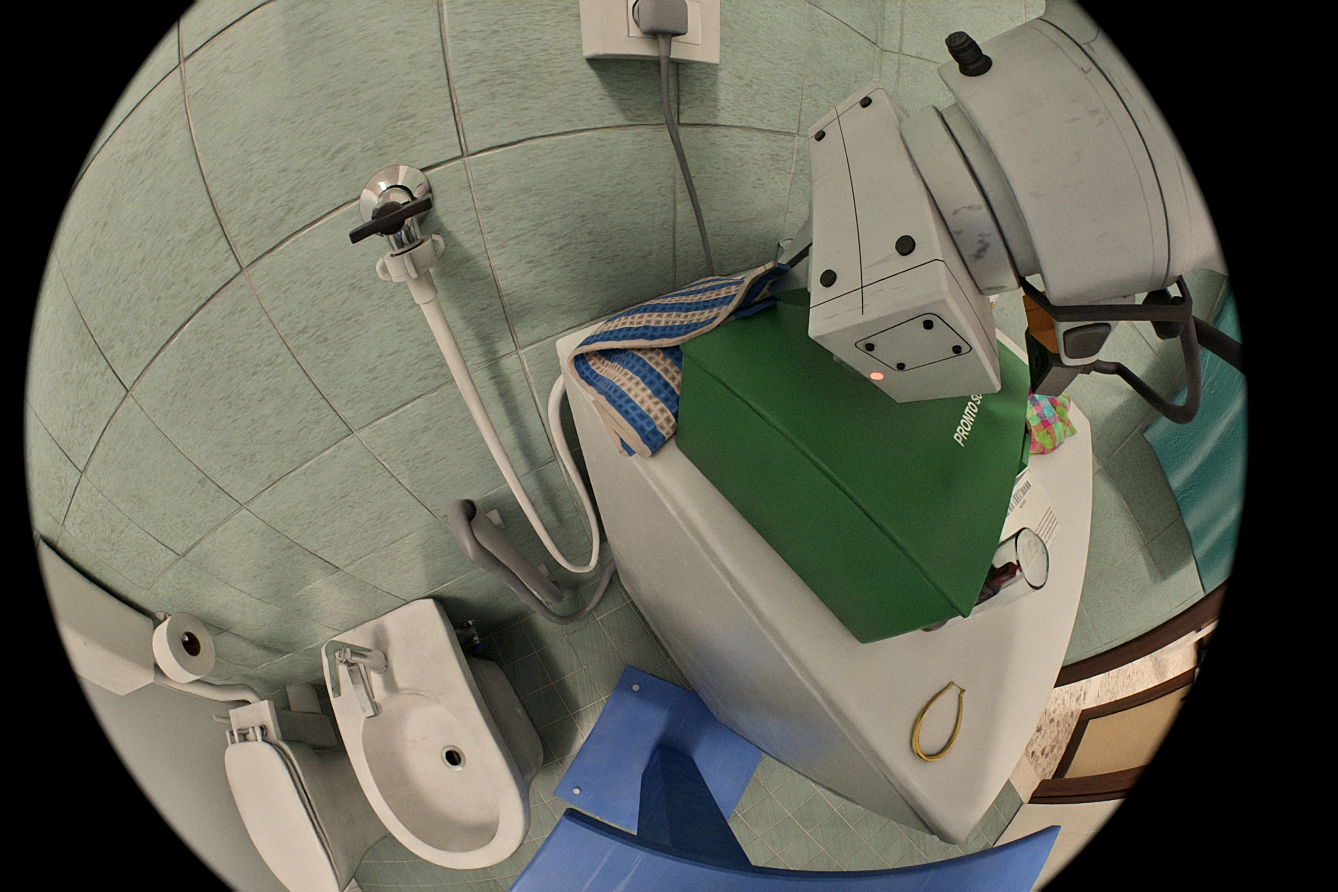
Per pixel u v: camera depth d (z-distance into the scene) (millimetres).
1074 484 163
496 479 465
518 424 422
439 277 251
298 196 132
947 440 119
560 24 141
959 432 121
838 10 171
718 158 304
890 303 69
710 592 223
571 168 246
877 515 102
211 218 85
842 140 90
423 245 183
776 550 172
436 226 220
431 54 118
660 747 632
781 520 156
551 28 142
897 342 80
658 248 356
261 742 220
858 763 116
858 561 118
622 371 223
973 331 61
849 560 123
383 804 260
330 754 388
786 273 148
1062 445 195
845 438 123
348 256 190
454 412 354
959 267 62
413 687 435
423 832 253
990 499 98
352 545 374
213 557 210
